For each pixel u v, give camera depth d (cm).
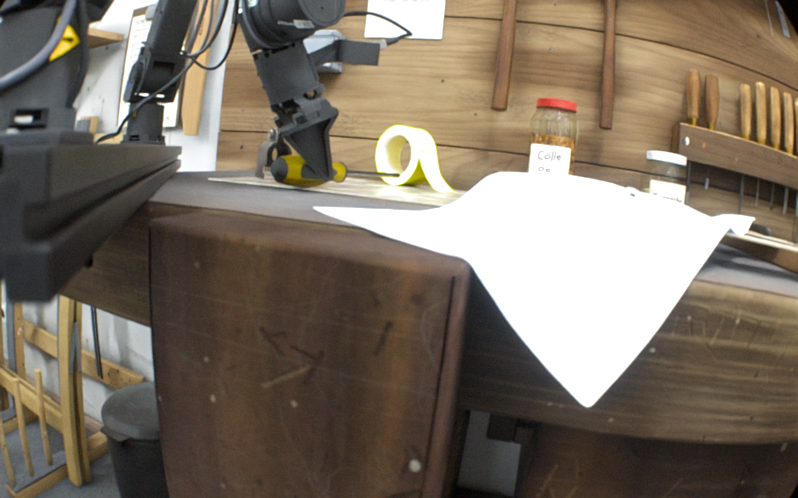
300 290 24.1
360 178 91.2
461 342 24.6
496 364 27.7
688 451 29.0
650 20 70.9
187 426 28.3
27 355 142.3
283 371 25.2
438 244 26.3
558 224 28.8
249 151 97.2
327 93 90.5
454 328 22.3
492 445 94.4
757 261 36.5
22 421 93.4
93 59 110.6
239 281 25.1
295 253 23.9
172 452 29.2
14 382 92.1
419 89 85.4
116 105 109.6
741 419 23.5
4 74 14.5
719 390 23.8
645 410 25.4
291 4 39.4
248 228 26.5
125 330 119.9
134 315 35.6
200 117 99.5
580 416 26.6
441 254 24.5
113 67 108.5
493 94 76.7
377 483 24.8
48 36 15.5
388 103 87.4
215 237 25.3
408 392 23.3
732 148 66.3
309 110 43.1
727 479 28.1
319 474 25.8
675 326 24.3
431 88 84.7
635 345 22.4
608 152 77.6
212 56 99.0
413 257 23.0
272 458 26.6
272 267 24.4
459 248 25.8
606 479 31.2
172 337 27.3
